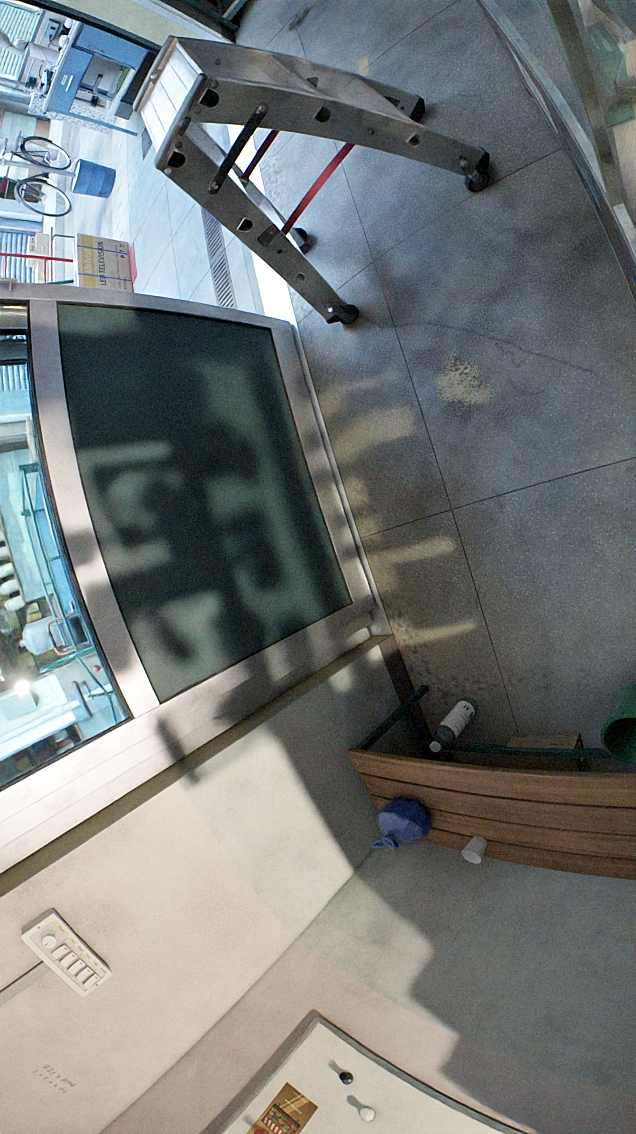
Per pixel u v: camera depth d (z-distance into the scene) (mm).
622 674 1090
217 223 1345
